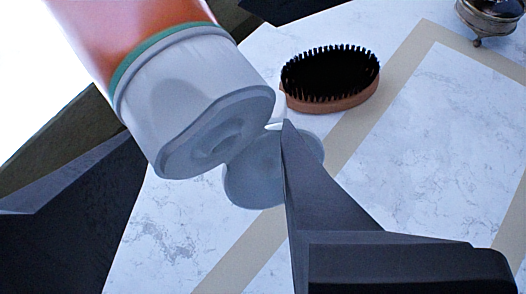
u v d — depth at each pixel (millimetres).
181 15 93
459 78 396
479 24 391
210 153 98
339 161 354
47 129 509
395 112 379
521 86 383
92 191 98
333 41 442
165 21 91
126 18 93
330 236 58
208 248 320
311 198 79
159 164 93
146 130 89
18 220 73
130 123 94
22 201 82
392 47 430
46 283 81
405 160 348
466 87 389
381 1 478
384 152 355
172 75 86
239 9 725
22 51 584
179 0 97
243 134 109
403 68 410
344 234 61
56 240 85
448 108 376
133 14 93
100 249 102
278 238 319
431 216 315
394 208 323
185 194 350
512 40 423
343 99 373
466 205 317
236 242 320
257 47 448
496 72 397
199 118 86
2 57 584
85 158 101
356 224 70
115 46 92
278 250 314
